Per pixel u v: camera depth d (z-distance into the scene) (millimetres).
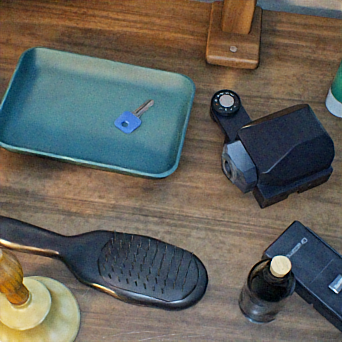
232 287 567
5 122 621
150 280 541
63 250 554
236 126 623
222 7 701
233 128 621
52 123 630
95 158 615
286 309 561
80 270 547
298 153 578
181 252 558
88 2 713
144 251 555
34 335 500
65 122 632
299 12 756
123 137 628
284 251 561
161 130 635
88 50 681
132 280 541
